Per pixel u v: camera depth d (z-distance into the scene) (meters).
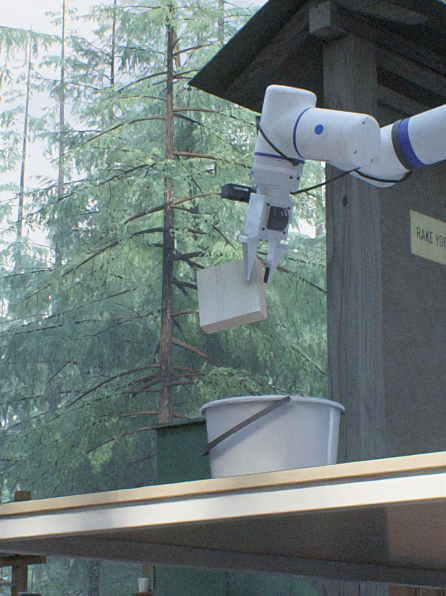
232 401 2.818
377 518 2.398
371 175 2.948
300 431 2.801
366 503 1.903
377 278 3.733
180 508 2.123
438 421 3.885
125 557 2.779
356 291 3.668
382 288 3.806
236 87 4.036
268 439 2.791
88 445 15.026
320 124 2.842
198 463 3.355
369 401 3.624
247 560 3.022
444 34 4.230
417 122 2.885
